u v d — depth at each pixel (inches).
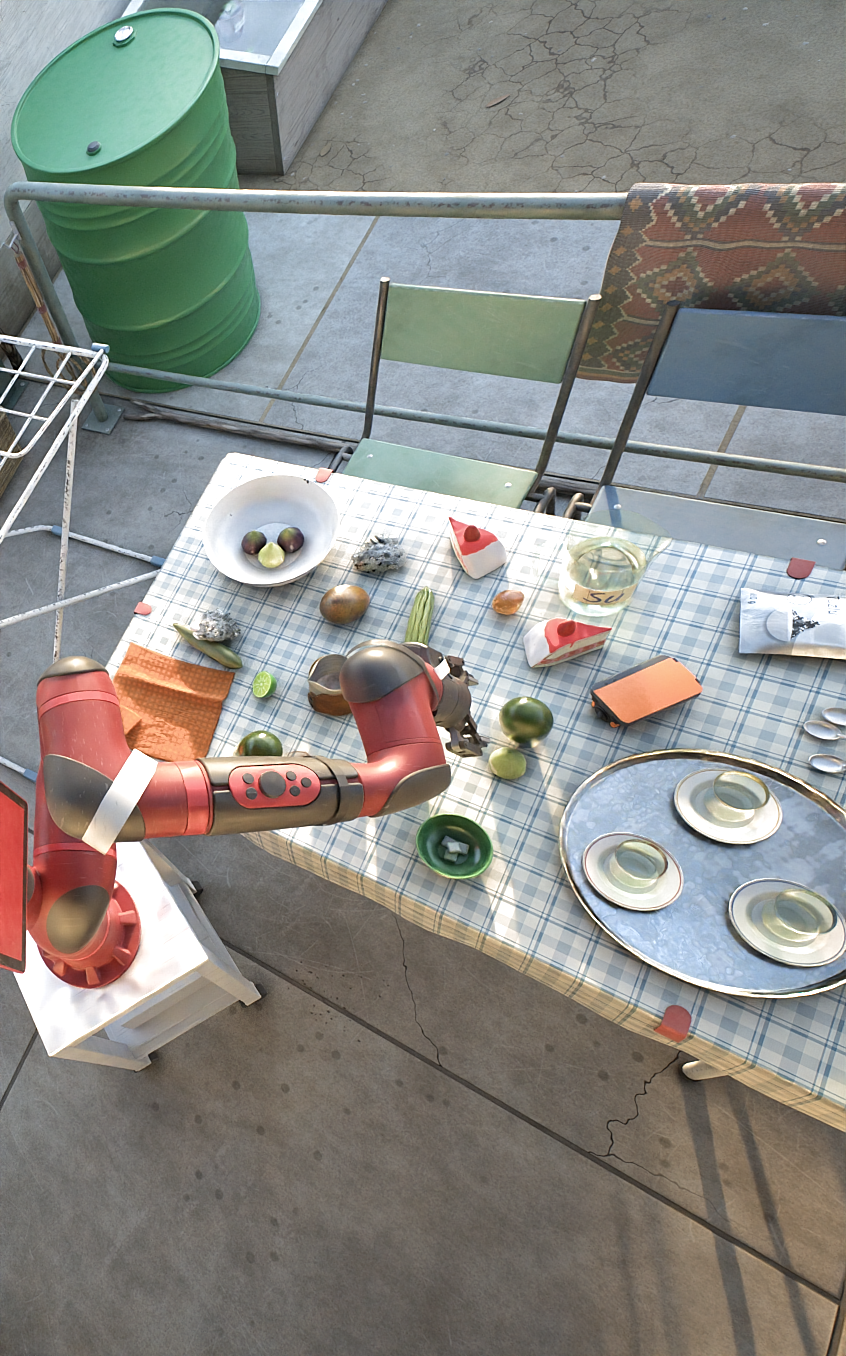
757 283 63.37
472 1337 69.57
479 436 101.08
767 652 55.29
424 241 116.23
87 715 41.20
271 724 65.23
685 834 53.27
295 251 124.13
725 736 54.81
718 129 107.16
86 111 98.88
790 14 110.34
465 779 58.77
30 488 76.56
